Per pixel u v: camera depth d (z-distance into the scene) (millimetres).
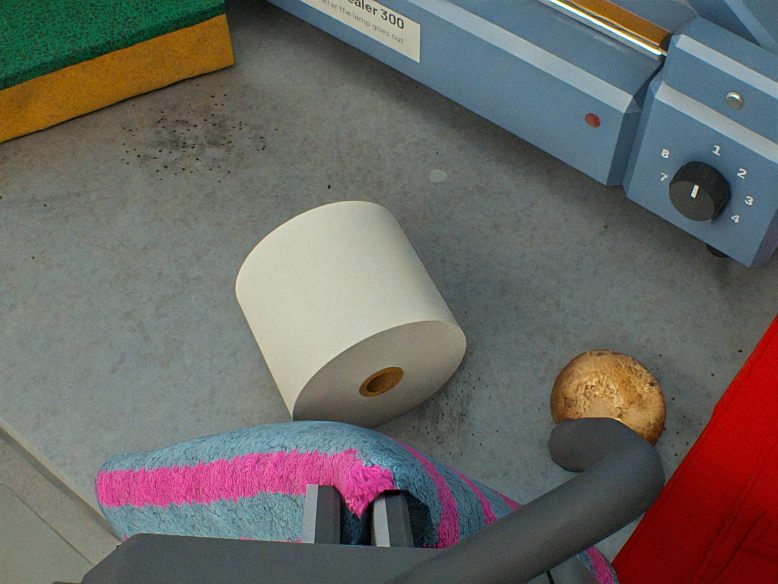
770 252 467
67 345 463
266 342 407
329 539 235
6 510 1357
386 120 540
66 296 477
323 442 290
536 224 504
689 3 424
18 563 1316
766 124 409
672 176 467
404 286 396
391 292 391
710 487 423
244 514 323
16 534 1338
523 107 500
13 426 439
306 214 409
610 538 415
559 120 490
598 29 478
